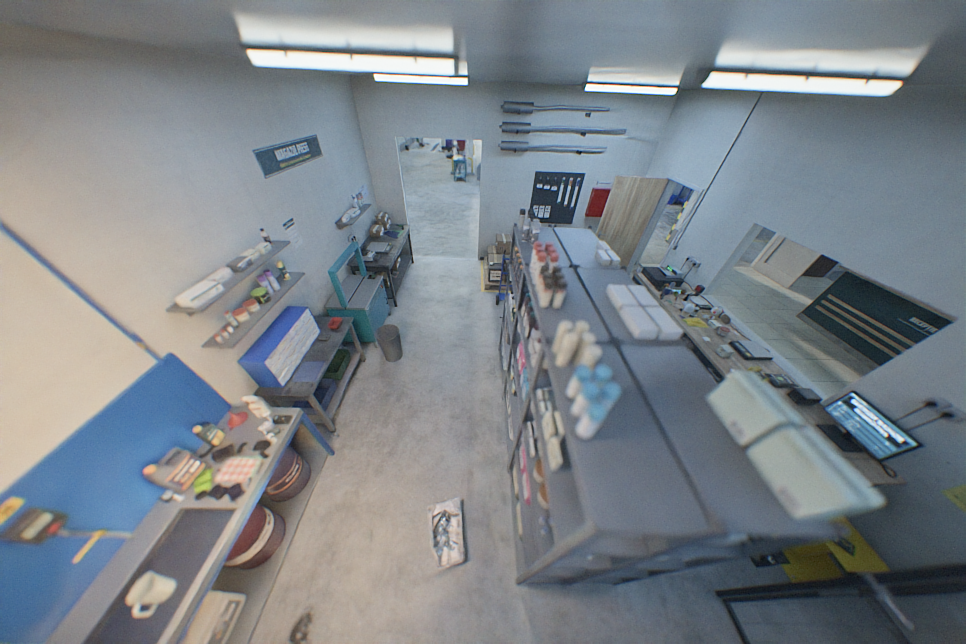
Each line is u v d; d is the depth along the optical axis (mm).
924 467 1920
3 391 1182
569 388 1205
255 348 2451
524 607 2080
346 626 1975
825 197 2504
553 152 4928
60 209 1331
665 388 1308
